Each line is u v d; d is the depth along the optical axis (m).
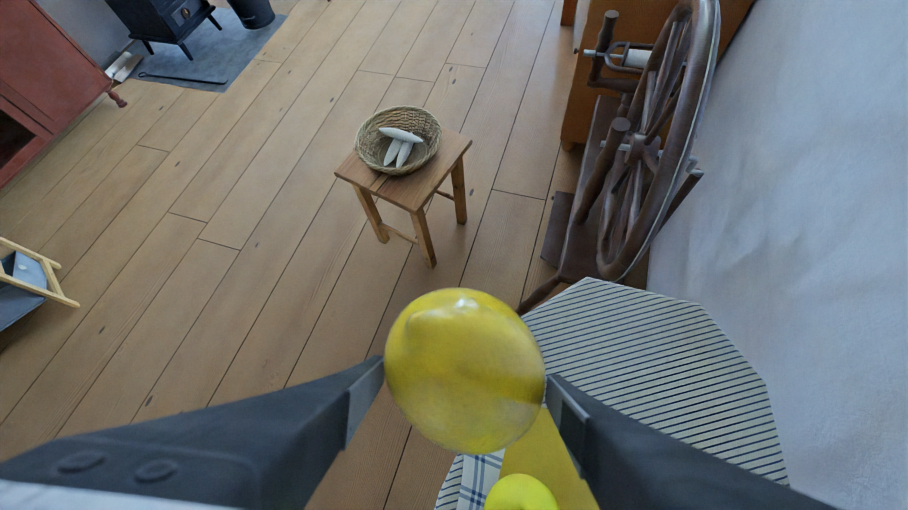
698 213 1.066
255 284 1.534
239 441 0.062
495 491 0.361
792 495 0.061
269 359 1.379
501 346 0.115
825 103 0.642
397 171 1.064
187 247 1.655
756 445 0.400
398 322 0.124
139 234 1.715
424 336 0.111
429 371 0.110
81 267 1.658
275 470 0.061
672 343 0.457
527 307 1.243
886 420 0.412
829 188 0.583
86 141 2.059
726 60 1.141
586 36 1.238
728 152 0.970
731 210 0.878
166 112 2.113
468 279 1.455
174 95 2.179
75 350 1.470
